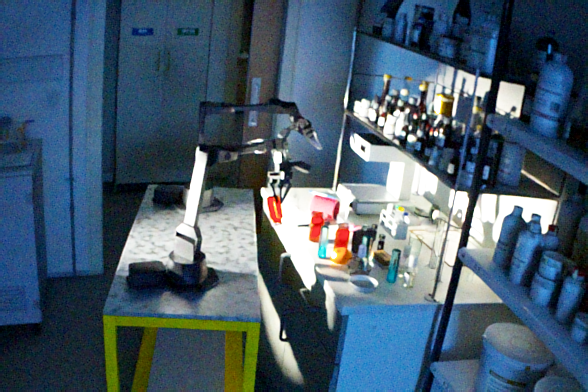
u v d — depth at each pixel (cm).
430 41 196.2
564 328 151.5
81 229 370.8
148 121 477.2
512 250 173.1
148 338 309.5
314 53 342.7
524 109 157.8
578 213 174.4
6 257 299.1
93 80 320.0
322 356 219.6
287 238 248.6
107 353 204.6
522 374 178.4
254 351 207.2
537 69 175.3
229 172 565.7
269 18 329.3
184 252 210.6
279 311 266.6
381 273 217.3
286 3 321.1
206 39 449.3
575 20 174.5
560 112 144.3
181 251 211.4
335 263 219.8
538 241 160.5
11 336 326.9
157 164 500.0
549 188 205.1
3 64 297.2
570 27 177.5
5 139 326.1
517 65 209.6
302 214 254.1
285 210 255.9
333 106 364.9
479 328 215.7
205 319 199.7
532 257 162.8
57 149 338.7
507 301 165.2
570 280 148.3
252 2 739.0
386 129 228.9
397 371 217.3
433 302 203.9
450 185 186.6
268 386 292.3
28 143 315.3
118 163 490.8
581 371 138.0
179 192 269.8
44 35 298.3
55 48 304.5
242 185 387.0
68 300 361.6
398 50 298.2
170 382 266.1
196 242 206.0
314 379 229.4
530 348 182.9
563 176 190.7
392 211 250.8
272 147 217.7
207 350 287.6
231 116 521.3
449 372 203.7
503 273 173.5
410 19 281.0
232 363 299.2
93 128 336.2
